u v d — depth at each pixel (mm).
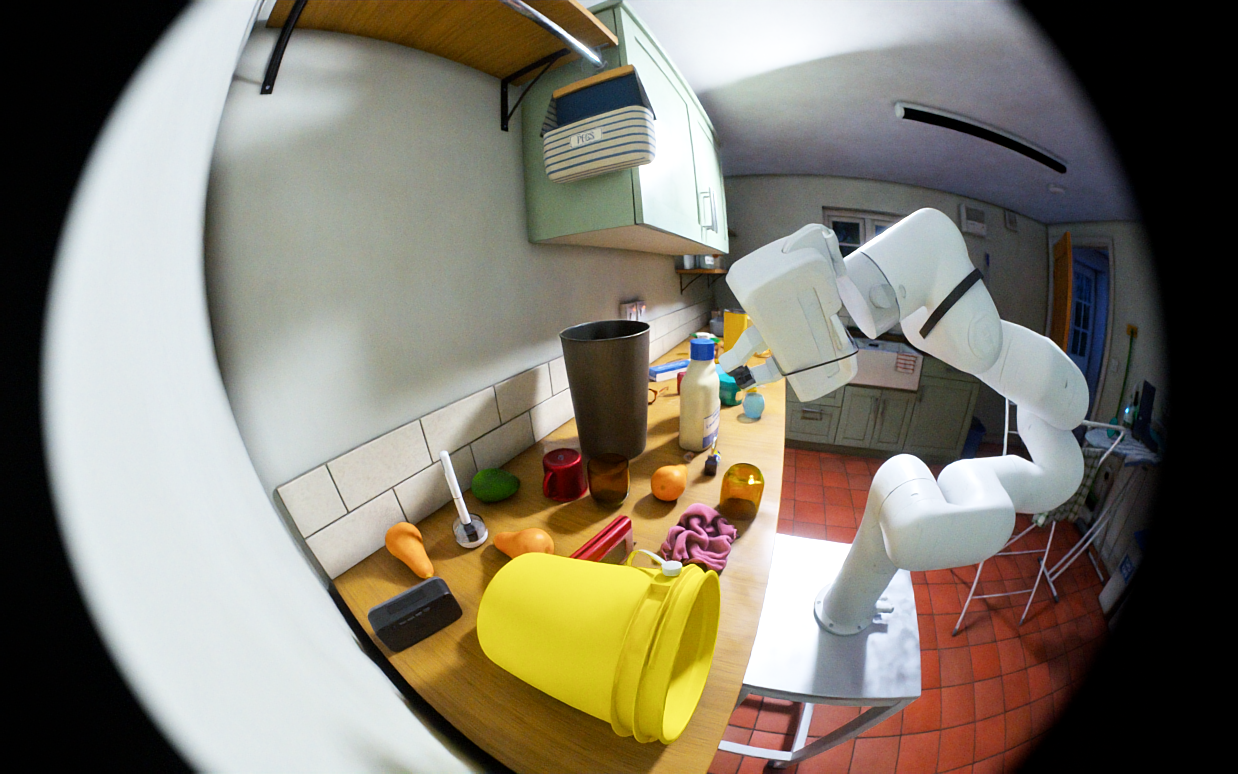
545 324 863
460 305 617
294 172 268
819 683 277
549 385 890
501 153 628
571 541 515
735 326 1164
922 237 164
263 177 225
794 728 544
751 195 2291
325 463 388
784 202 2178
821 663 309
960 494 227
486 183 613
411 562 413
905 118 688
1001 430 1525
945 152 837
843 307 2207
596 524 553
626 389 669
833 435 2054
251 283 259
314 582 288
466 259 611
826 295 204
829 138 1256
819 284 196
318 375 379
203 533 52
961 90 329
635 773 159
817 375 284
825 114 1003
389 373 496
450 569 445
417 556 423
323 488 379
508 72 527
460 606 376
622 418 696
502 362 741
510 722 217
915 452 1718
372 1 164
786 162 1804
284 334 321
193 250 116
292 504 327
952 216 1401
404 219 470
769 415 908
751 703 696
